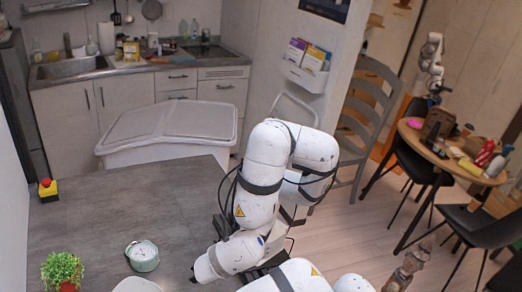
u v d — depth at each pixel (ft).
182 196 4.064
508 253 7.119
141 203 3.972
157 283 3.245
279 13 5.173
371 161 9.323
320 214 7.568
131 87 6.377
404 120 6.143
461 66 7.461
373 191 8.308
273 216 2.224
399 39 8.621
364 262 6.676
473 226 5.392
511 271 5.527
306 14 4.562
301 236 7.080
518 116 6.373
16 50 5.109
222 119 5.490
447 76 8.038
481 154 4.977
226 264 2.242
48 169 7.394
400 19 8.031
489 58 6.562
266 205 1.958
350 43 4.100
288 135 1.795
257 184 1.893
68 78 5.775
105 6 6.224
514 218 4.199
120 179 4.279
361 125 6.480
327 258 6.708
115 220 3.784
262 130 1.757
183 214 3.858
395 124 8.594
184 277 3.294
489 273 6.630
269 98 6.529
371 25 7.523
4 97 3.129
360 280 1.918
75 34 6.526
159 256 3.455
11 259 2.868
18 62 5.166
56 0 5.780
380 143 10.095
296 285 1.488
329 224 7.364
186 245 3.556
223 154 5.259
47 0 5.715
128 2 6.299
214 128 5.258
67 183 4.240
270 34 5.676
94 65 6.957
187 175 4.345
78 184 4.221
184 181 4.259
